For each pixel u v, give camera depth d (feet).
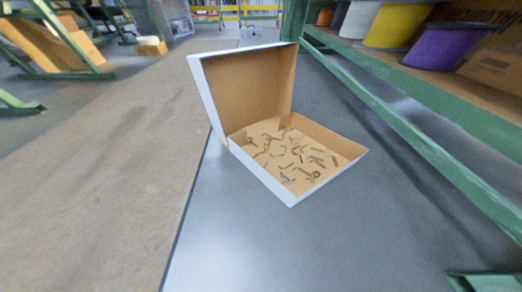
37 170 1.974
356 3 2.883
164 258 1.280
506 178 1.804
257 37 8.628
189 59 1.446
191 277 1.201
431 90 1.533
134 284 1.165
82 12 6.693
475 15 2.002
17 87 3.979
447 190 1.704
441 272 1.201
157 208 1.589
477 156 2.055
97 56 5.284
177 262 1.271
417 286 1.145
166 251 1.315
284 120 2.353
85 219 1.519
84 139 2.406
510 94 1.363
